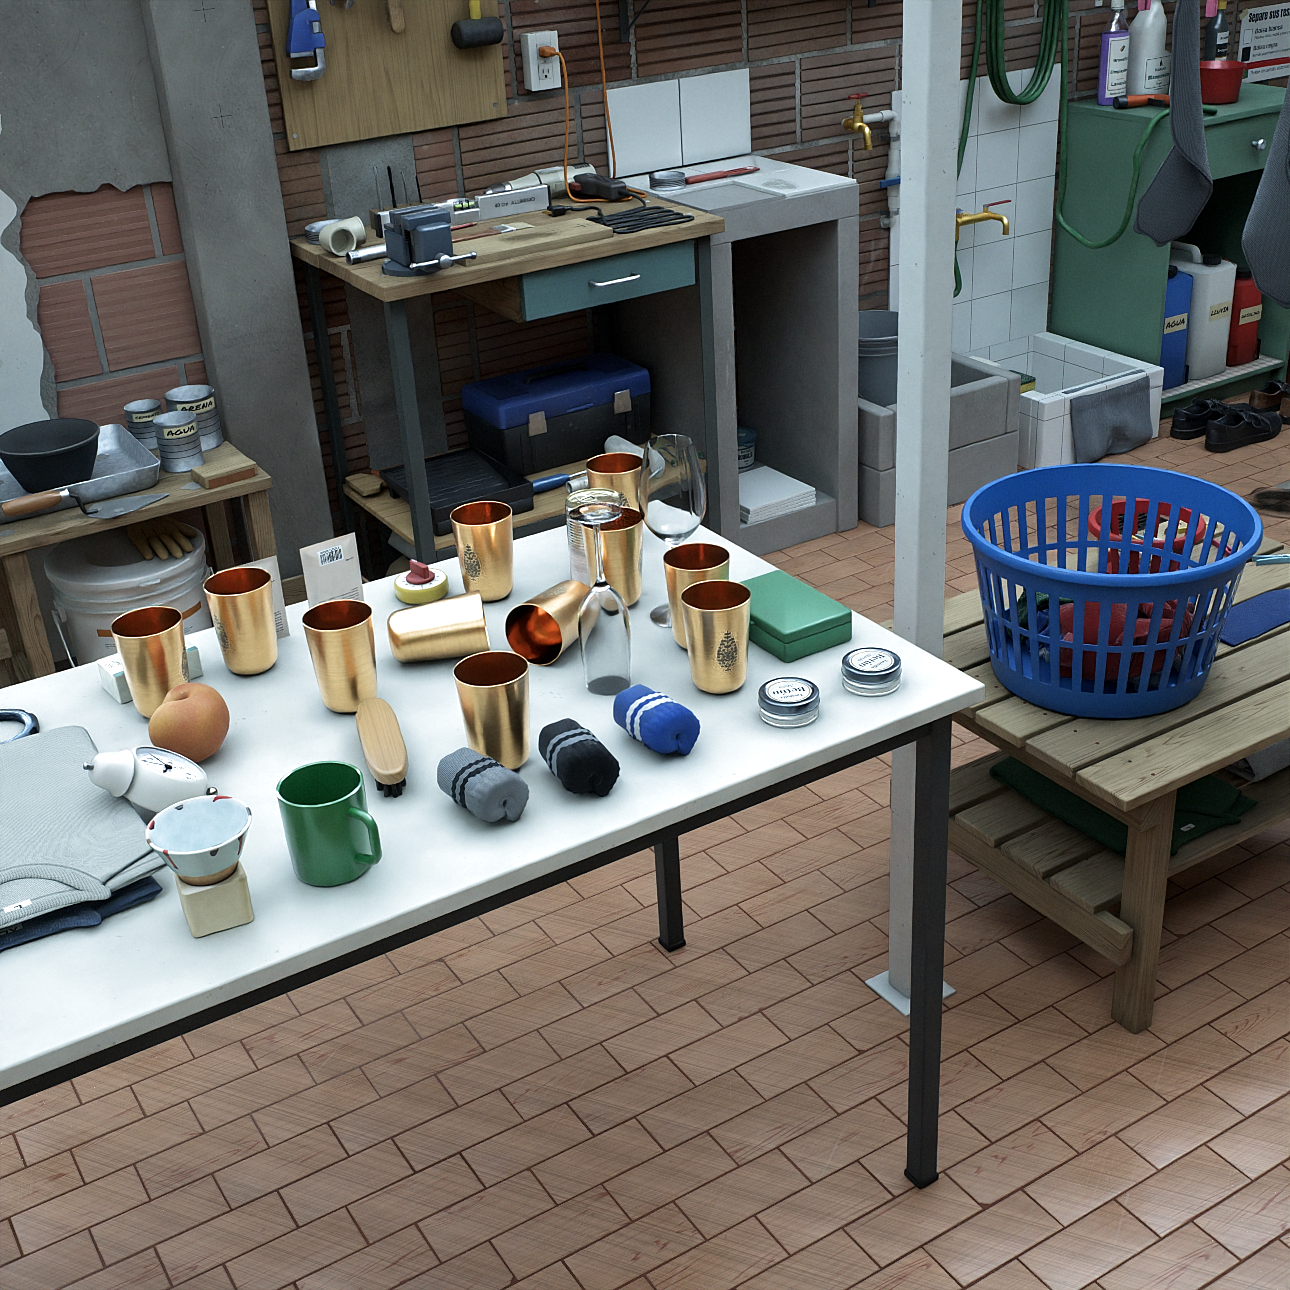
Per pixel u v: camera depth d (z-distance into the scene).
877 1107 2.335
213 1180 2.280
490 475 3.667
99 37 3.174
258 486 3.221
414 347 3.788
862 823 2.970
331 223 3.394
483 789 1.617
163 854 1.464
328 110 3.464
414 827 1.657
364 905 1.544
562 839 1.624
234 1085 2.447
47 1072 1.427
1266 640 2.536
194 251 3.361
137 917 1.546
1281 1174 2.185
